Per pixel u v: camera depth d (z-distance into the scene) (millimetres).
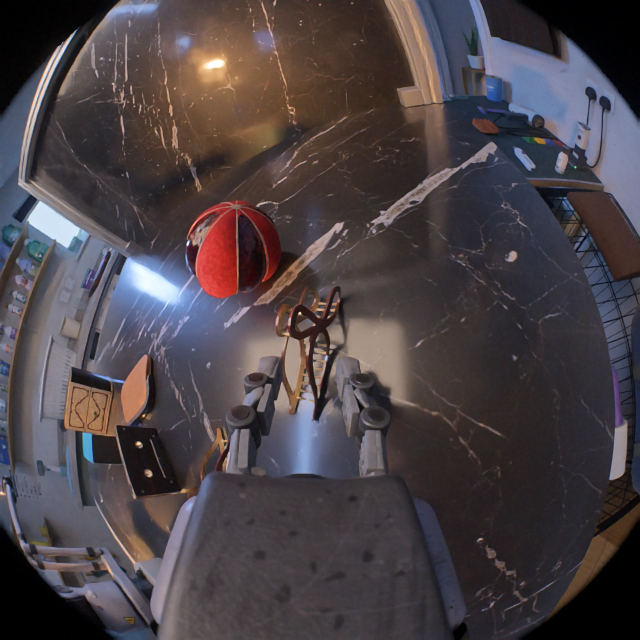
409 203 189
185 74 192
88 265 1203
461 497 94
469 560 66
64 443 735
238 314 231
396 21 107
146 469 170
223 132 347
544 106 278
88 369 845
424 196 184
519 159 392
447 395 124
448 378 128
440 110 231
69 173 277
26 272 582
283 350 149
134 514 206
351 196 225
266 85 257
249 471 60
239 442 68
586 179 249
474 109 545
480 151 173
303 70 231
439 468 109
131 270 560
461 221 159
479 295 135
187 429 209
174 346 270
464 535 79
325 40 169
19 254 532
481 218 151
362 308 173
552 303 105
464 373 124
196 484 178
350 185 233
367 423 78
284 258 231
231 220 157
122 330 416
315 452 147
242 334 218
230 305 242
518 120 396
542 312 108
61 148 188
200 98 256
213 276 163
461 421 114
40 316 768
